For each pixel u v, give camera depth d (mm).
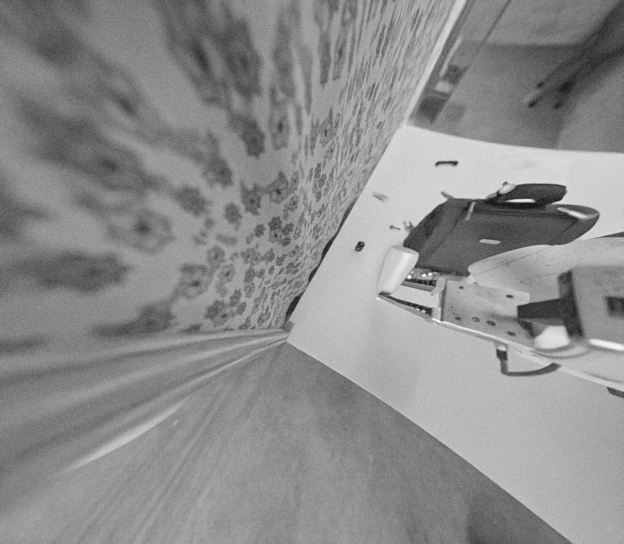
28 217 70
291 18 124
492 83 2969
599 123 2142
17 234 70
